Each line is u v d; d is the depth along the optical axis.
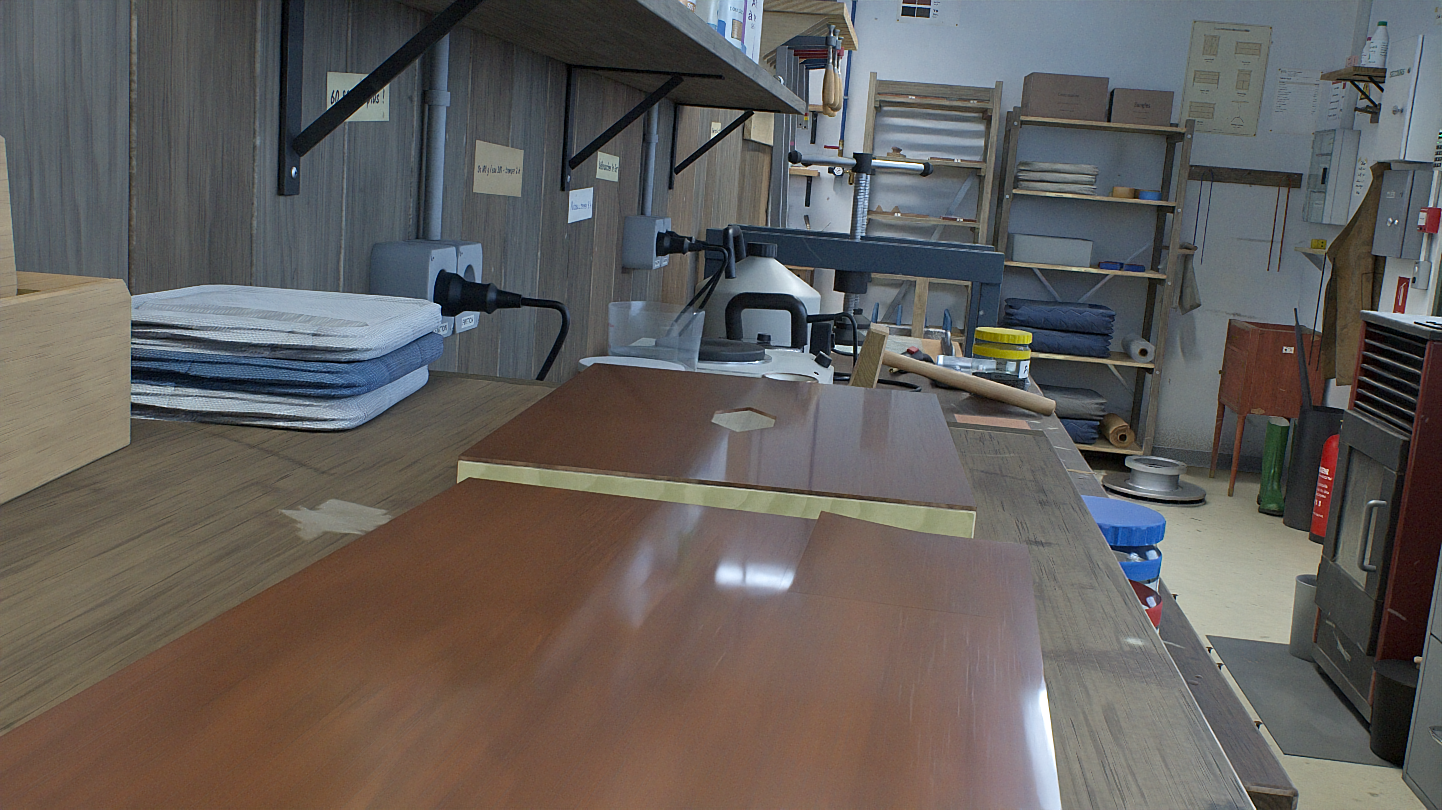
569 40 1.319
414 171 1.178
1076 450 1.780
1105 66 6.438
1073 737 0.306
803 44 3.437
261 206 0.905
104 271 0.734
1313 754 3.188
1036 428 1.924
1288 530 5.462
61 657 0.305
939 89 6.488
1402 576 3.261
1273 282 6.493
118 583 0.357
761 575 0.348
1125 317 6.605
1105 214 6.542
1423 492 3.224
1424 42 4.901
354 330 0.567
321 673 0.261
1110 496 5.827
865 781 0.233
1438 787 2.899
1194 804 0.277
